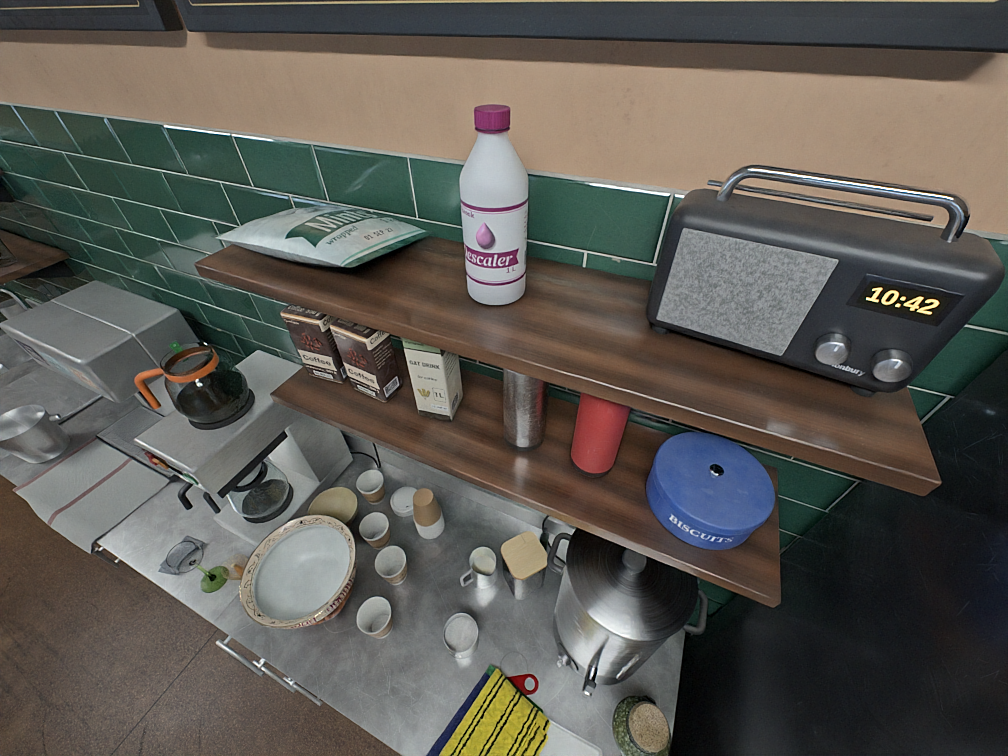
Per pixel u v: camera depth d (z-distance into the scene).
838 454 0.369
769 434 0.387
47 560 2.047
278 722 1.581
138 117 0.842
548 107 0.509
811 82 0.397
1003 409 0.416
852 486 0.671
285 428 1.070
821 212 0.377
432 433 0.768
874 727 0.452
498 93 0.524
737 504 0.576
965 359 0.486
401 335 0.531
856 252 0.341
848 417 0.397
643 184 0.518
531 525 1.219
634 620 0.676
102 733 1.560
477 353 0.490
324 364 0.836
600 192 0.544
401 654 0.984
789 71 0.399
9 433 1.382
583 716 0.895
